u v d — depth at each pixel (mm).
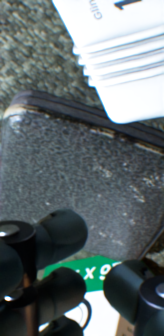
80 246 104
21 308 99
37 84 164
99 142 156
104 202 183
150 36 96
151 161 153
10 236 94
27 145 170
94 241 211
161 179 158
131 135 155
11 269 88
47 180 184
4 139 174
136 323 100
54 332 117
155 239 194
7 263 88
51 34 141
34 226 99
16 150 175
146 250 205
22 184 193
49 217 106
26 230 96
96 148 158
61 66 152
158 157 151
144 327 96
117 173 165
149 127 160
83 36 107
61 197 191
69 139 159
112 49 106
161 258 236
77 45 111
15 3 134
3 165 188
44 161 174
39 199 198
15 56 155
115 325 208
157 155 151
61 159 170
